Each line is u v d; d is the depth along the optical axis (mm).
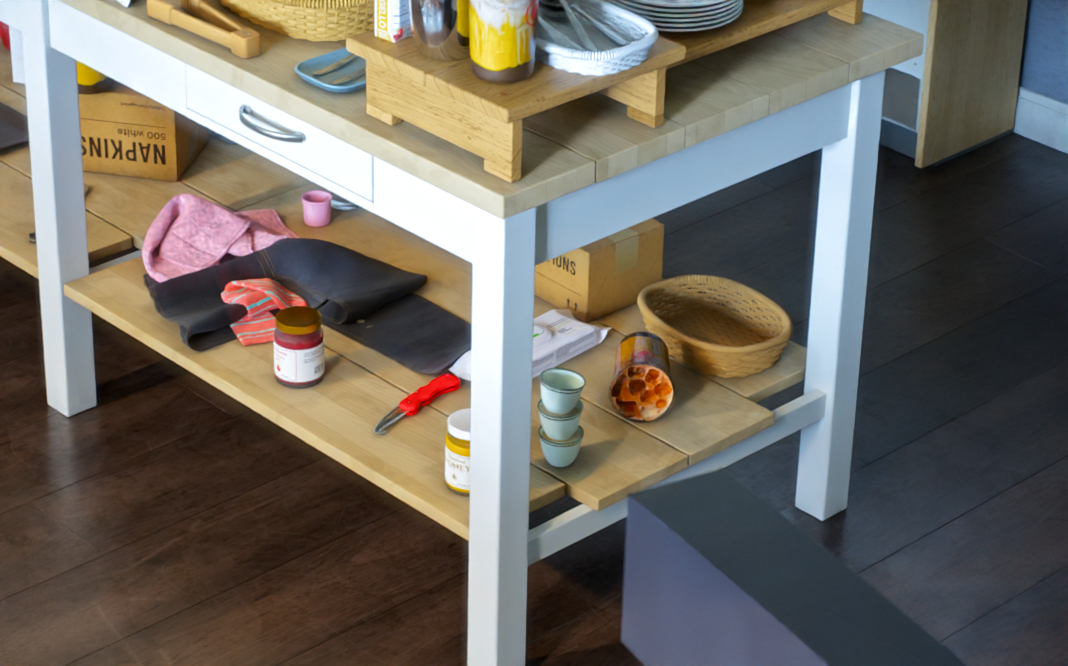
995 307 4816
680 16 3627
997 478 4313
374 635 3897
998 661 3878
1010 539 4158
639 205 3629
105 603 3950
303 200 4474
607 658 3862
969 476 4316
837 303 4018
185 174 4652
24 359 4570
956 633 3937
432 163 3447
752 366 4076
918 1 5162
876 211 5143
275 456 4318
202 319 4115
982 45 5277
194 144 4689
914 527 4181
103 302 4244
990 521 4201
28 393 4471
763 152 3775
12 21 4173
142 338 4171
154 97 3951
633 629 2048
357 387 4032
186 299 4216
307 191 4606
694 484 2022
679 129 3555
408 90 3491
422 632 3906
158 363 4569
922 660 1815
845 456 4166
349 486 4245
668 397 3947
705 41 3650
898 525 4185
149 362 4571
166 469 4276
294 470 4283
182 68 3875
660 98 3541
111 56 4001
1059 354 4672
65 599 3957
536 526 4158
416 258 4400
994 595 4024
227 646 3865
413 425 3940
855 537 4153
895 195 5205
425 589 4002
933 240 5041
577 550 4102
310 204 4468
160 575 4017
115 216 4506
